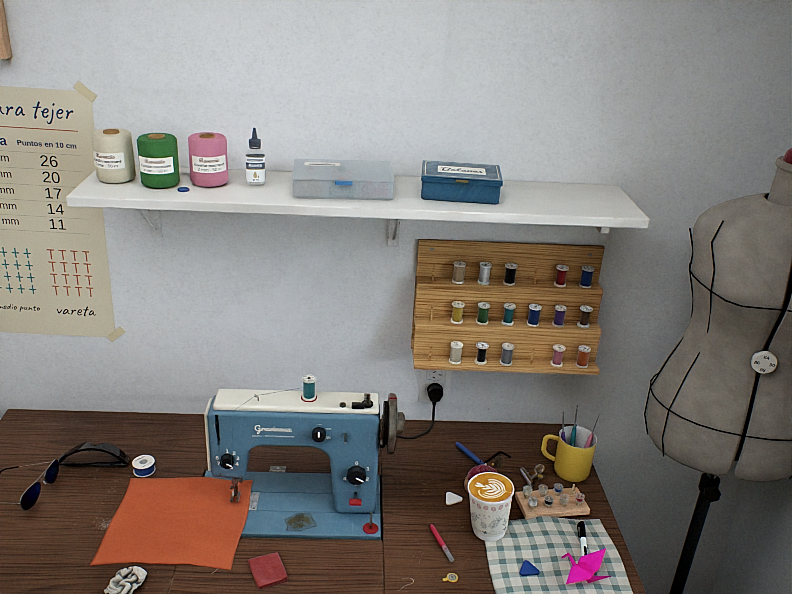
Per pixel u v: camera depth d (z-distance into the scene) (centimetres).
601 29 146.8
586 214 142.7
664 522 203.9
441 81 150.5
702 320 148.5
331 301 171.9
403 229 164.4
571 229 165.3
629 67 150.1
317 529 149.8
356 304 172.3
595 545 149.9
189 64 148.0
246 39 146.1
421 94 151.5
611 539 151.8
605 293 172.5
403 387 182.7
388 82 150.4
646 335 177.7
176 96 150.6
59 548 142.6
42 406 182.8
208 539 146.1
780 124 155.9
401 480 164.7
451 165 149.9
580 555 147.4
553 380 182.7
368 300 171.9
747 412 153.2
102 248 164.7
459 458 172.4
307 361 178.8
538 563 145.0
